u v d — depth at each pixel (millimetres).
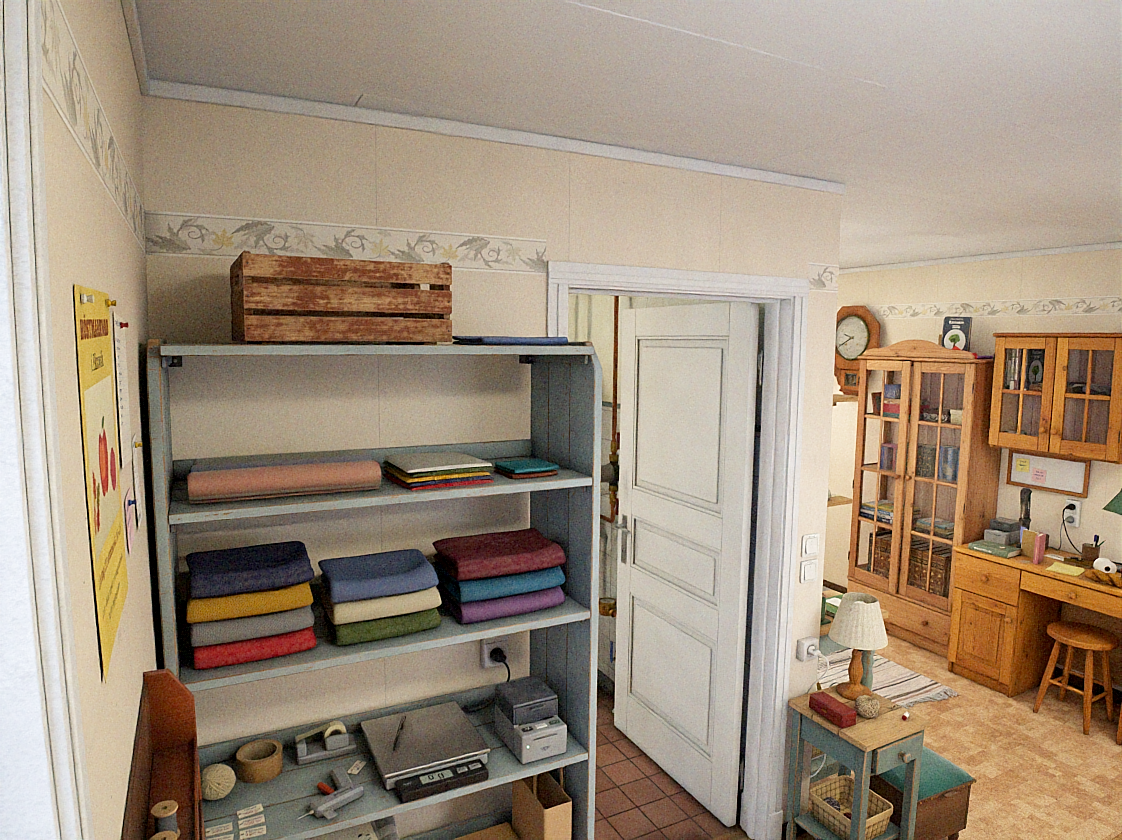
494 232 1847
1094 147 1862
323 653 1413
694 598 2793
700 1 1119
